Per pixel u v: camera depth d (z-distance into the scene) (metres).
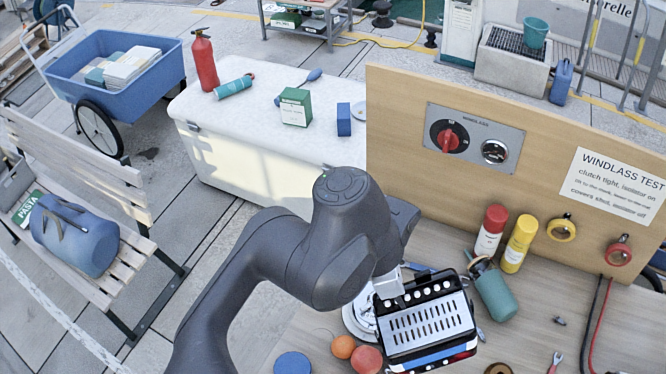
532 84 3.048
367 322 1.095
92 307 2.111
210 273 2.252
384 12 3.856
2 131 3.383
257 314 2.077
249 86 2.288
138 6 4.940
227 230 2.442
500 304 1.073
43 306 2.103
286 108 1.995
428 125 1.129
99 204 2.637
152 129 3.124
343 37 3.836
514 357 1.034
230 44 3.905
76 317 2.064
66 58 2.920
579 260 1.165
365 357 1.010
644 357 0.945
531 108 0.946
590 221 1.053
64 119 3.360
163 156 2.906
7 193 1.992
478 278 1.149
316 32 3.639
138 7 4.914
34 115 3.481
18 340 1.936
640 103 2.948
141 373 1.856
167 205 2.597
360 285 0.554
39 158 2.121
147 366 1.884
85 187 1.937
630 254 0.988
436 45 3.654
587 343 1.021
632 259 1.046
